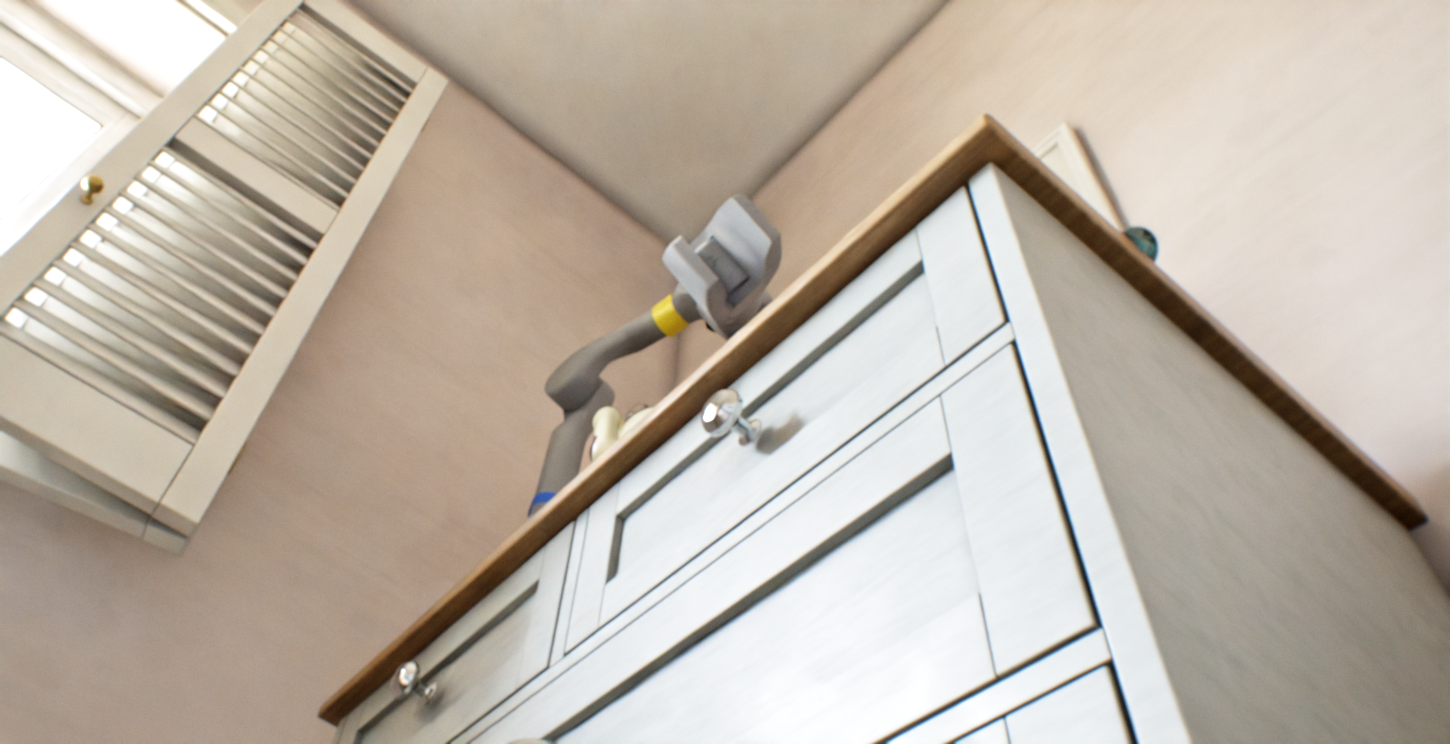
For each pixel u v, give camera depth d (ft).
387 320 5.769
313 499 4.752
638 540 2.644
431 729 2.985
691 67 7.500
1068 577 1.435
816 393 2.329
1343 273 3.283
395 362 5.610
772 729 1.766
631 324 4.711
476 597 3.250
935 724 1.487
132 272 4.137
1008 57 5.879
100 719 3.645
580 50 7.541
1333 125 3.655
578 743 2.322
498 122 7.817
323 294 4.594
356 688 3.604
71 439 3.484
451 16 7.529
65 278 4.197
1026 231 2.054
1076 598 1.405
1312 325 3.269
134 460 3.572
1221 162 4.008
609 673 2.328
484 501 5.404
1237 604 1.523
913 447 1.884
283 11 5.773
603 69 7.598
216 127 4.860
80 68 6.410
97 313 3.886
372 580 4.687
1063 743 1.298
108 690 3.718
